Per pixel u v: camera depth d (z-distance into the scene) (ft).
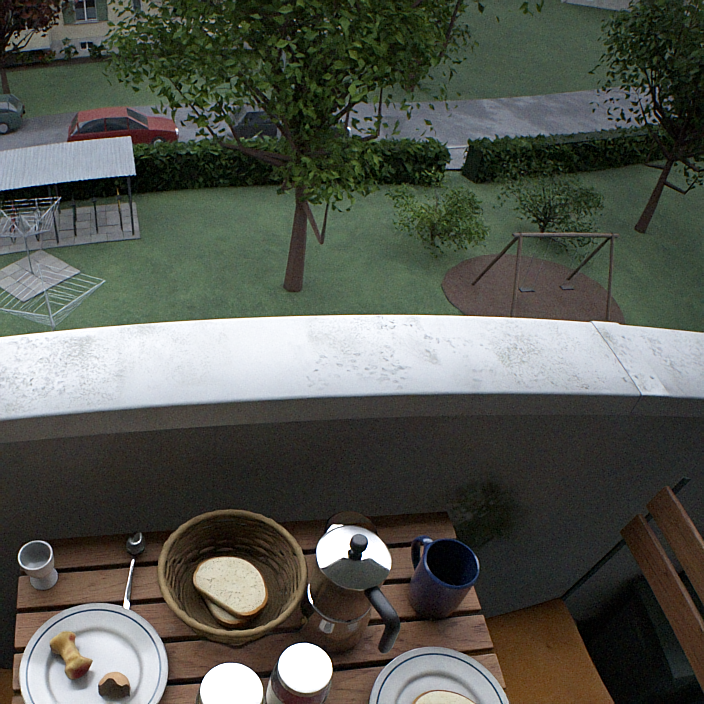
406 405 2.764
